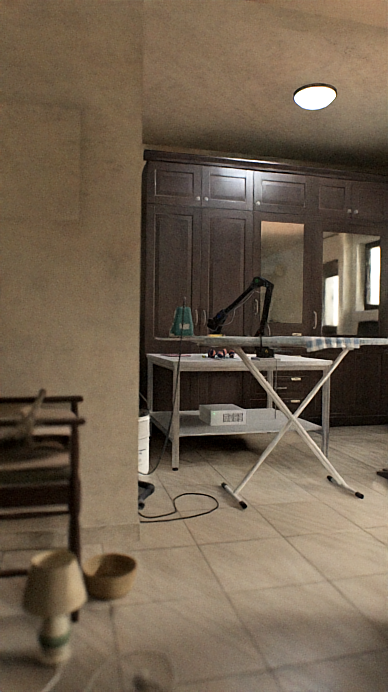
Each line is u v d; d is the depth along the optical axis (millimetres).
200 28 2975
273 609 1600
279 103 3960
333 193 4676
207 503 2604
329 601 1651
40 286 2006
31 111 1977
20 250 1983
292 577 1815
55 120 2000
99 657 1347
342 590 1722
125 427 2104
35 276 2000
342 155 5105
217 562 1931
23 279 1989
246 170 4462
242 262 4483
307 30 2392
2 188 1960
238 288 4475
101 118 2044
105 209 2059
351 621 1533
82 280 2045
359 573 1847
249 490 2827
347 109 4039
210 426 3547
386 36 2421
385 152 4988
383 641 1429
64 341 2034
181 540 2134
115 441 2096
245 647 1400
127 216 2081
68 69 2006
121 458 2104
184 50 3218
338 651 1384
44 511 1972
